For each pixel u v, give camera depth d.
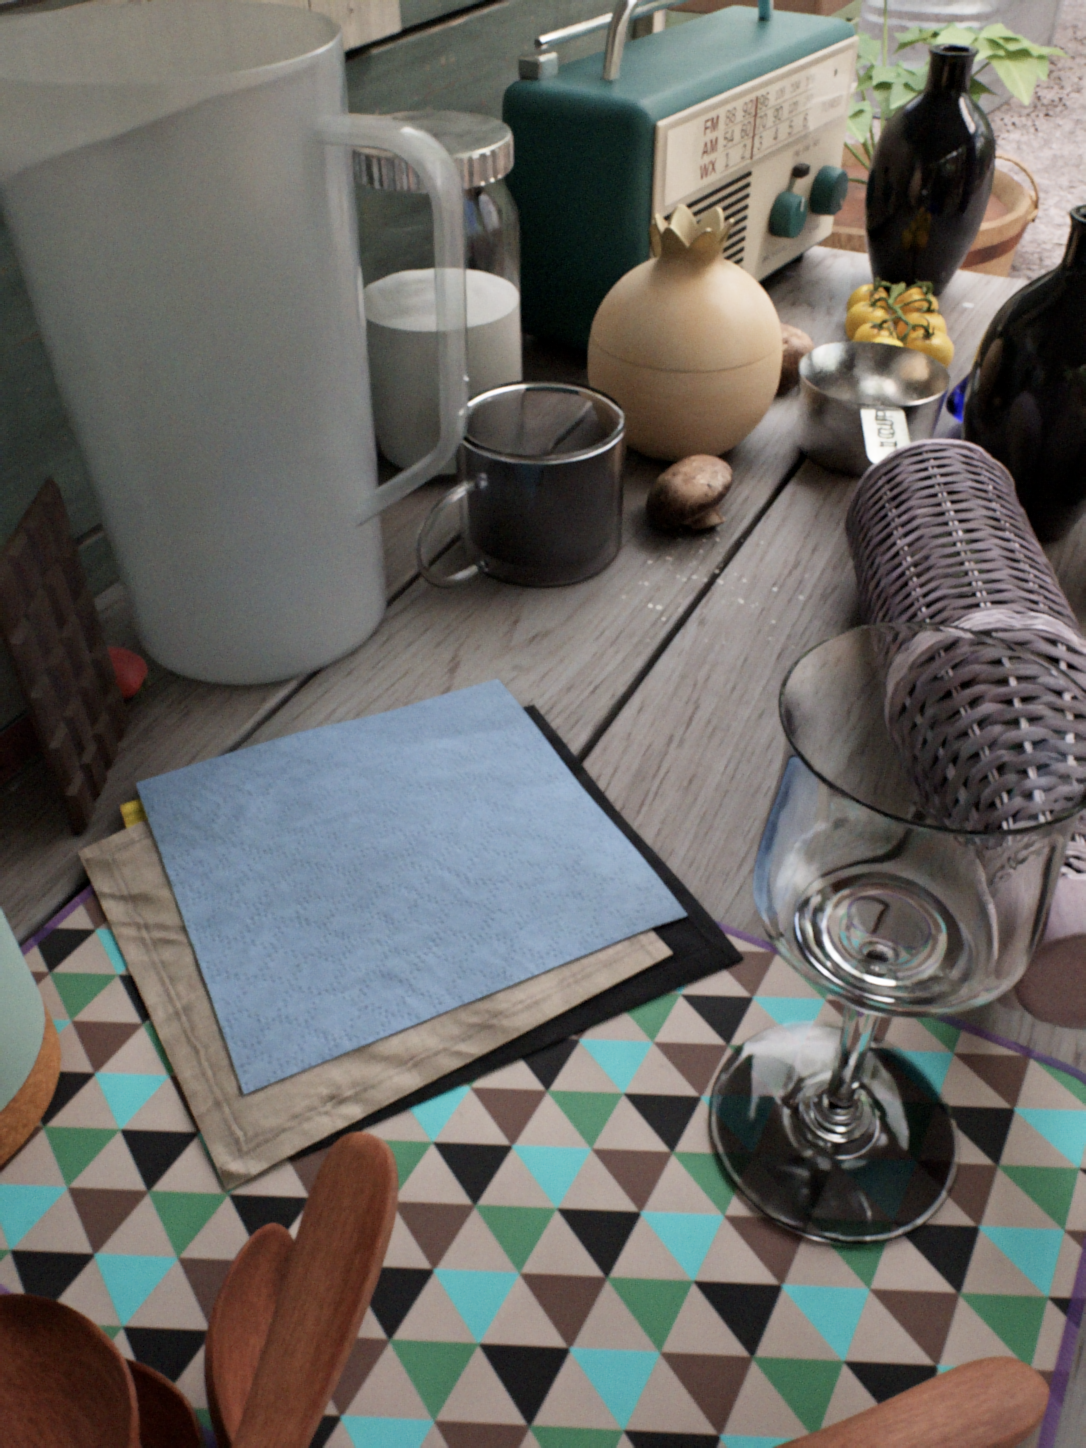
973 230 0.847
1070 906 0.331
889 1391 0.316
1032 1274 0.339
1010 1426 0.298
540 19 0.874
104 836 0.479
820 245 2.359
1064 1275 0.338
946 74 0.798
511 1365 0.322
